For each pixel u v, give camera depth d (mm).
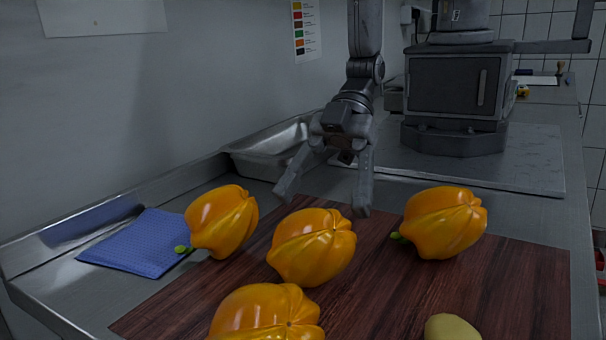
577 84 1796
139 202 655
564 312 393
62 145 572
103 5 591
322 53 1163
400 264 485
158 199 687
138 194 651
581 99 1808
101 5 588
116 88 629
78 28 565
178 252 515
